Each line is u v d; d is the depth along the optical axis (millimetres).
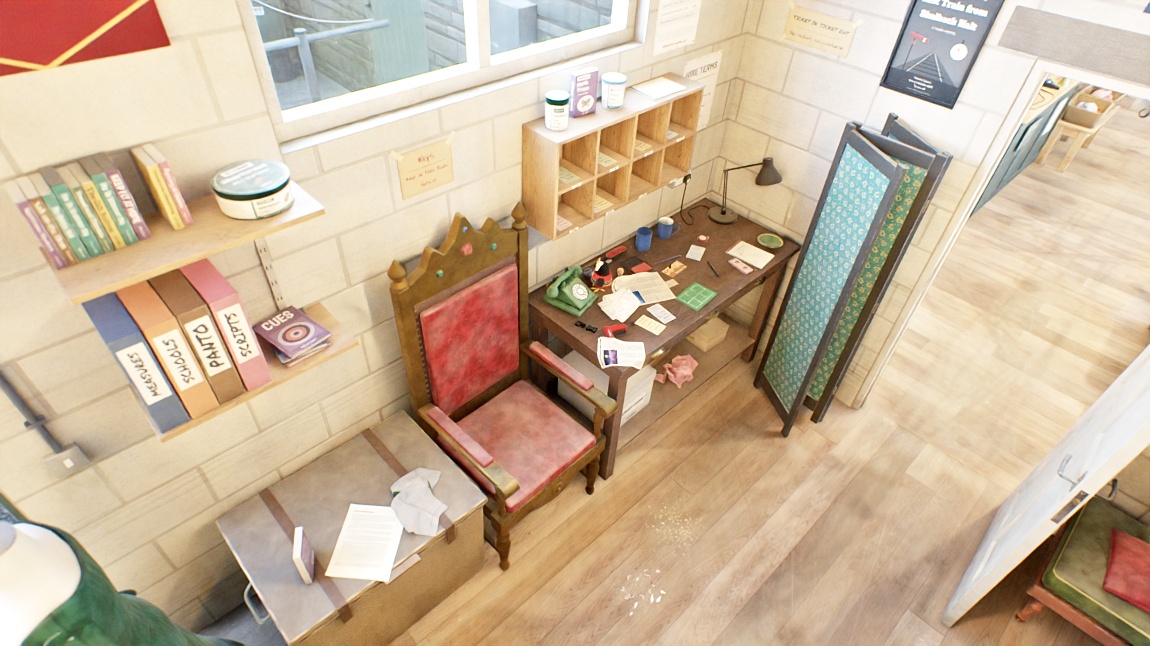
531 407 2992
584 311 2926
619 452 3443
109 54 1433
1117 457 1998
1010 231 5322
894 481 3395
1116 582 2513
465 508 2384
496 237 2481
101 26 1399
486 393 3000
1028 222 5442
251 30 1679
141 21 1443
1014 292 4694
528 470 2730
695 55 2987
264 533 2272
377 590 2222
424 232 2377
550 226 2596
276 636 2661
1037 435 3684
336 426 2589
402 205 2240
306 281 2125
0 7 1276
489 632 2713
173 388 1782
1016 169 5710
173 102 1581
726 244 3418
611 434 3041
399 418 2685
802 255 3182
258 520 2308
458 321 2524
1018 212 5559
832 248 2946
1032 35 2376
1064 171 6180
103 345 1772
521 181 2602
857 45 2838
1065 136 6655
